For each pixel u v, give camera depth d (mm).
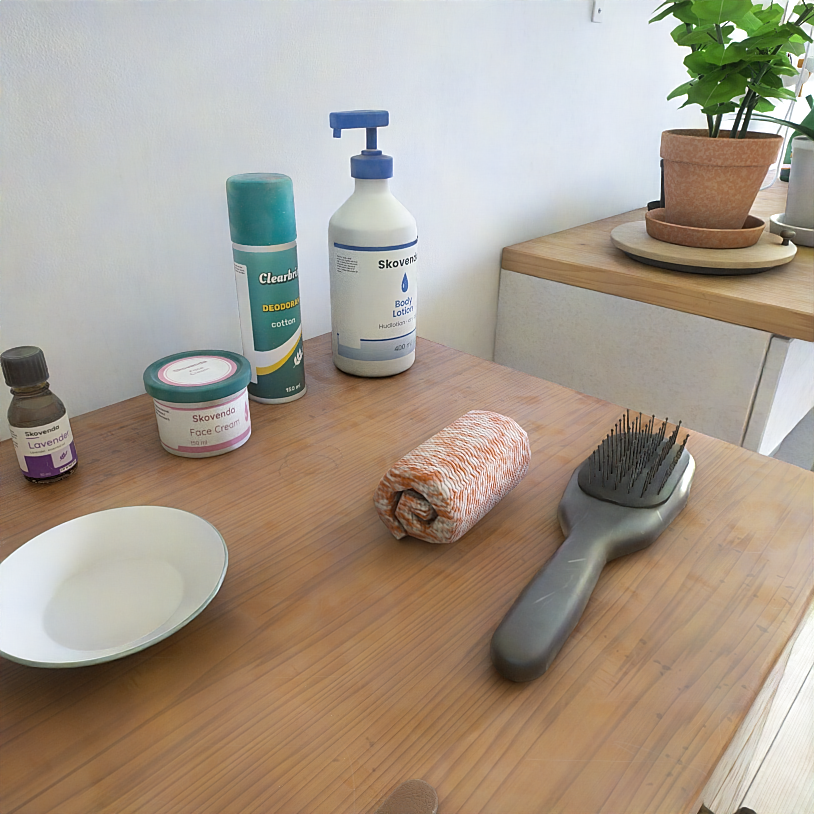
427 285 788
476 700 285
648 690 291
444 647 311
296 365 526
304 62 577
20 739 267
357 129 641
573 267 807
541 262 835
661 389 780
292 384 529
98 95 467
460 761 260
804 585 350
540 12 780
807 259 829
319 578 351
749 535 387
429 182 736
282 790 249
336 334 570
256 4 529
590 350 828
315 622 324
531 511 406
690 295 722
